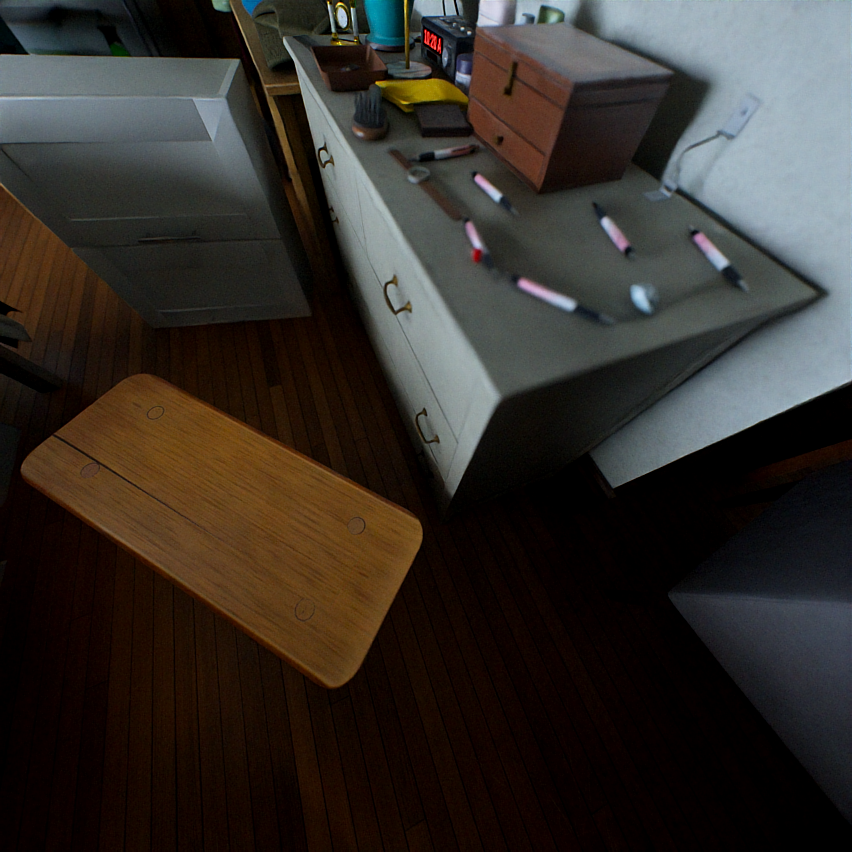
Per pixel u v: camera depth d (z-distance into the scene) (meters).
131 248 1.101
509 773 0.775
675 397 0.611
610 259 0.386
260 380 1.306
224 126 0.862
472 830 0.727
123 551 0.973
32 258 1.603
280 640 0.534
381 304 0.753
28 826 0.698
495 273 0.347
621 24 0.497
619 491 0.885
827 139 0.350
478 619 0.930
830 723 0.495
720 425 0.551
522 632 0.919
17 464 1.088
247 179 0.977
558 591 0.977
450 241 0.388
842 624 0.424
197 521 0.620
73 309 1.448
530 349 0.307
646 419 0.690
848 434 0.927
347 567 0.593
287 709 0.814
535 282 0.357
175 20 1.985
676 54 0.446
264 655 0.865
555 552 1.032
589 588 0.985
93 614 0.891
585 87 0.358
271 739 0.784
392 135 0.527
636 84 0.380
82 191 0.943
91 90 0.796
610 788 0.771
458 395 0.423
